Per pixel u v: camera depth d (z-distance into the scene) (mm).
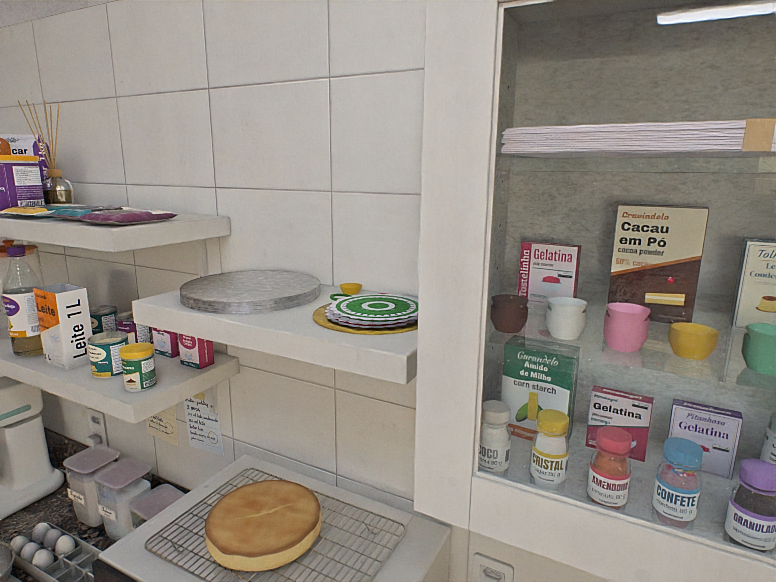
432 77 480
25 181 1070
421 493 586
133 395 938
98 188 1254
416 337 672
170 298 860
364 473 1028
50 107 1196
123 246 850
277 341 701
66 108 1251
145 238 886
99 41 1145
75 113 1238
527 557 887
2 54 1334
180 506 947
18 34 1283
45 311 1048
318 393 1043
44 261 1440
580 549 506
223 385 1180
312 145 928
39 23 1234
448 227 503
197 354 1054
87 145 1241
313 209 956
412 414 942
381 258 906
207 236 1010
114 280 1300
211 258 1114
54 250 1404
